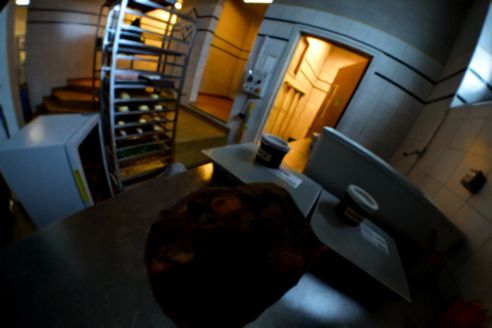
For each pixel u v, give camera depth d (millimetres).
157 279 77
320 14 1058
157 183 234
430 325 166
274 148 299
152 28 2373
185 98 2403
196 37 1835
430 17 533
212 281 78
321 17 1071
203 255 88
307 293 180
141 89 1144
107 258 121
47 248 86
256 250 100
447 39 545
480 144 299
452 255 296
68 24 933
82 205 597
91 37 1483
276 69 1550
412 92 972
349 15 940
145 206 192
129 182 1432
